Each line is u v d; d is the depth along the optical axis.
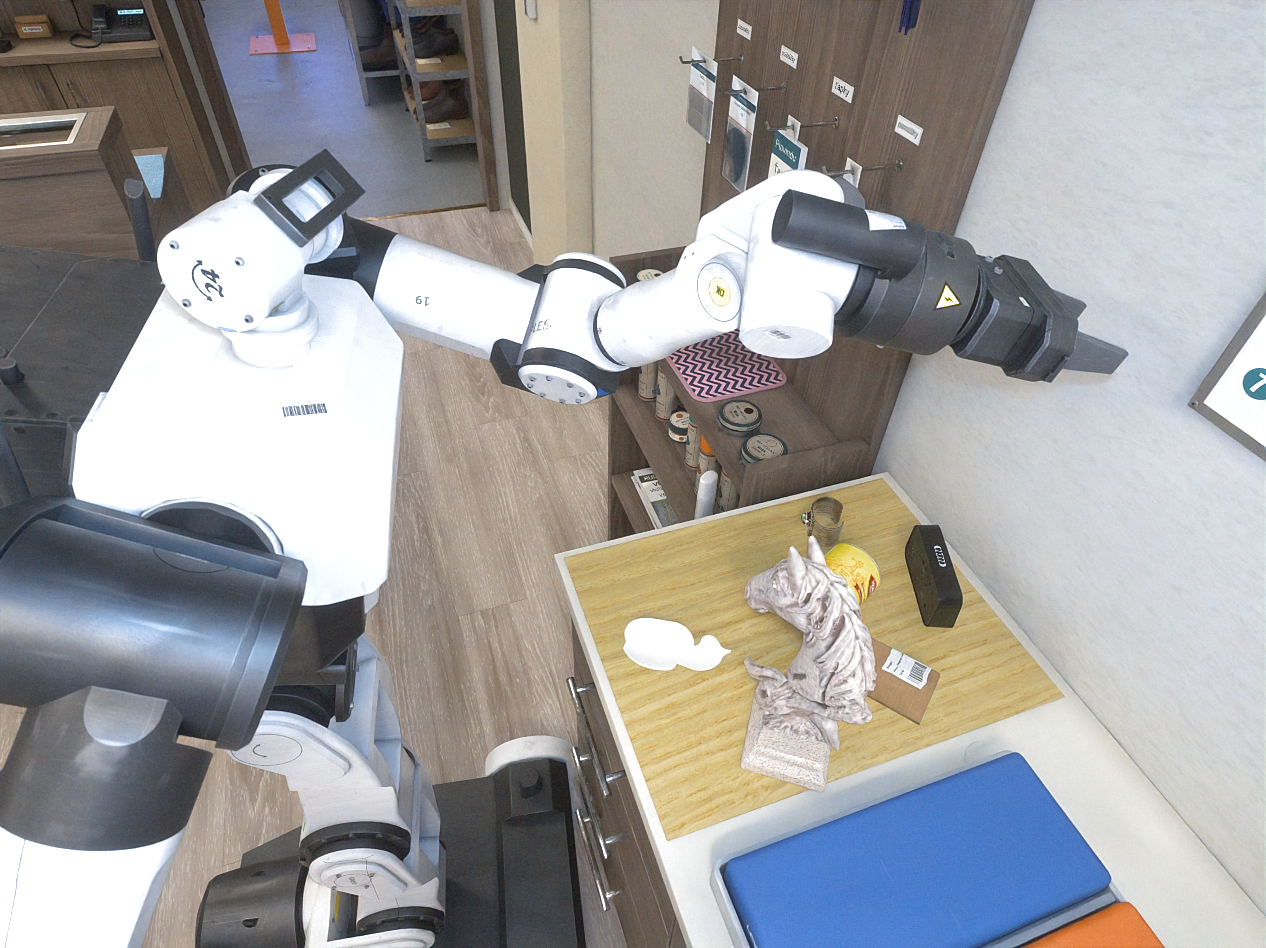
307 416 0.492
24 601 0.342
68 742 0.352
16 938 0.346
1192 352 0.688
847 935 0.657
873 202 1.040
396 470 0.647
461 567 2.158
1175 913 0.736
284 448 0.468
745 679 0.908
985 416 0.957
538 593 2.099
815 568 0.671
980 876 0.695
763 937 0.655
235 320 0.456
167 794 0.376
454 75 3.988
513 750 1.568
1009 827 0.728
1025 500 0.923
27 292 0.519
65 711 0.353
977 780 0.760
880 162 1.008
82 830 0.352
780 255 0.511
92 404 0.456
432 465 2.459
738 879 0.689
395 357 0.616
